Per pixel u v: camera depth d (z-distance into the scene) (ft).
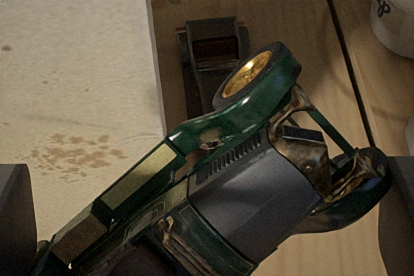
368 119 1.254
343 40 1.329
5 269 0.521
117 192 0.588
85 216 0.577
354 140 1.231
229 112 0.523
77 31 0.665
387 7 1.220
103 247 0.569
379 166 0.549
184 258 0.502
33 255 0.599
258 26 1.329
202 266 0.516
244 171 0.520
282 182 0.520
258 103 0.516
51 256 0.586
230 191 0.524
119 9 0.645
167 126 1.250
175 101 1.269
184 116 1.257
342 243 1.157
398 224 0.532
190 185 0.543
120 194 0.588
